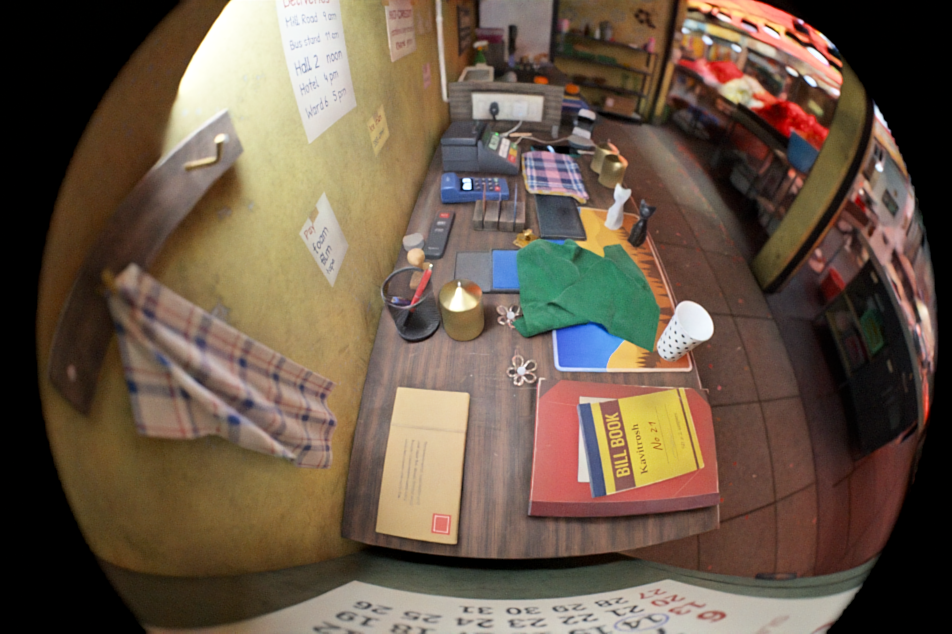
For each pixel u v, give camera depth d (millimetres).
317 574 228
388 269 590
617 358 499
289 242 269
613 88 2673
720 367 1306
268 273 241
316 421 274
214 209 158
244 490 192
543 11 1463
